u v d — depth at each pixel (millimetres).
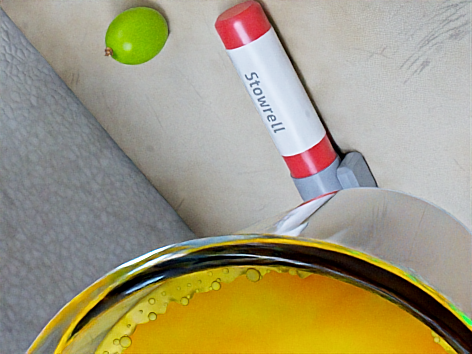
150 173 562
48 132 542
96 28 536
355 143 501
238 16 476
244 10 477
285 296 175
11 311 484
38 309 493
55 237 517
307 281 174
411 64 472
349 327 173
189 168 550
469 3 448
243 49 479
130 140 558
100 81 550
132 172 564
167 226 562
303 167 493
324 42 485
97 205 540
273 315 176
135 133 555
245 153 531
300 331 175
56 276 507
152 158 557
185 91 530
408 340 171
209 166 544
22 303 489
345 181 493
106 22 532
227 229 557
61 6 540
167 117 542
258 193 538
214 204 553
